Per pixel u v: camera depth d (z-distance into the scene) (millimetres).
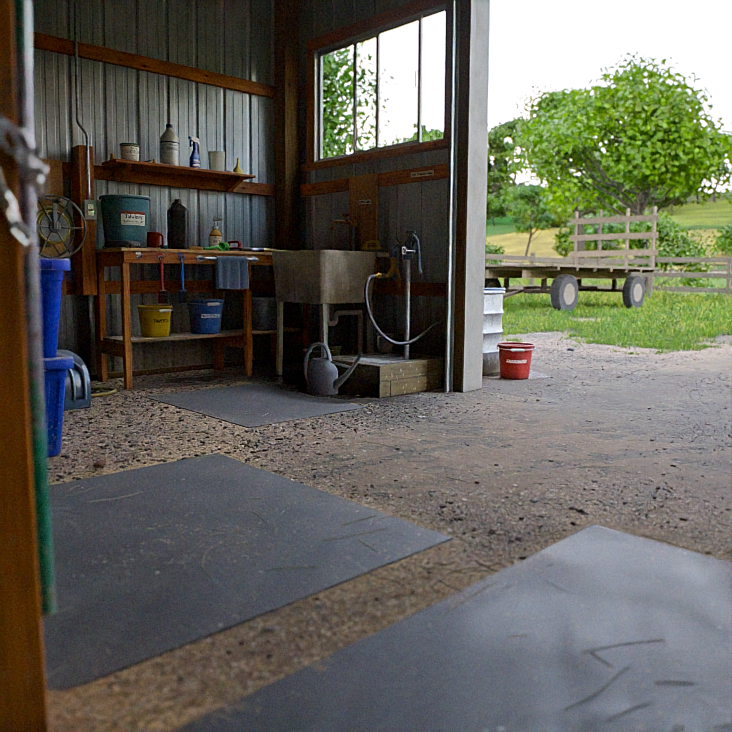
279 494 2191
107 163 4353
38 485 1121
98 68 4386
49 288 2528
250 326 4749
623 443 2902
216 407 3626
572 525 1940
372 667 1218
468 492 2235
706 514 2024
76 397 3486
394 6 4564
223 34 5001
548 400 3918
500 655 1259
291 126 5264
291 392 4104
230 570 1620
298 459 2622
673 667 1215
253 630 1351
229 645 1294
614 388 4351
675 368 5344
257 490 2230
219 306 4642
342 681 1174
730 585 1544
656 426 3237
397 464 2561
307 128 5250
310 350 4152
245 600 1469
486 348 4913
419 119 4439
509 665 1226
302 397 3939
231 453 2690
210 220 5054
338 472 2454
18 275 937
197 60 4869
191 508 2050
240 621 1378
